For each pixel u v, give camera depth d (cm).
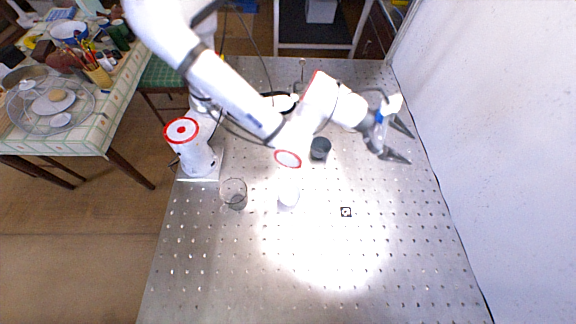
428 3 96.8
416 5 102.2
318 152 86.7
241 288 68.3
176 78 163.0
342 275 71.2
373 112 49.4
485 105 70.0
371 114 48.9
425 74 98.5
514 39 61.4
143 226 156.6
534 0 57.0
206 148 78.9
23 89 96.4
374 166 92.5
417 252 75.6
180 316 64.2
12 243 147.9
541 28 55.2
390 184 88.5
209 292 67.5
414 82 105.7
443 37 87.3
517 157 60.1
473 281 71.7
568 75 49.8
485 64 69.9
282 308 66.1
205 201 82.0
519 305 59.7
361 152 95.8
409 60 110.0
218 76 41.0
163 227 76.7
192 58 38.6
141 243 150.8
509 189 62.3
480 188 71.2
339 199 84.4
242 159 91.8
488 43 69.3
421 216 82.2
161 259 71.6
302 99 48.7
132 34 146.9
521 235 59.2
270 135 48.0
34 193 165.8
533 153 56.4
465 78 77.3
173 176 177.1
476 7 73.6
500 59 65.2
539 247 55.1
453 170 82.5
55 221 156.1
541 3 55.3
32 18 274.1
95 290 136.2
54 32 136.0
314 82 45.7
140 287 137.8
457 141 80.2
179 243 74.3
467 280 71.8
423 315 66.5
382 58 165.3
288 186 82.5
